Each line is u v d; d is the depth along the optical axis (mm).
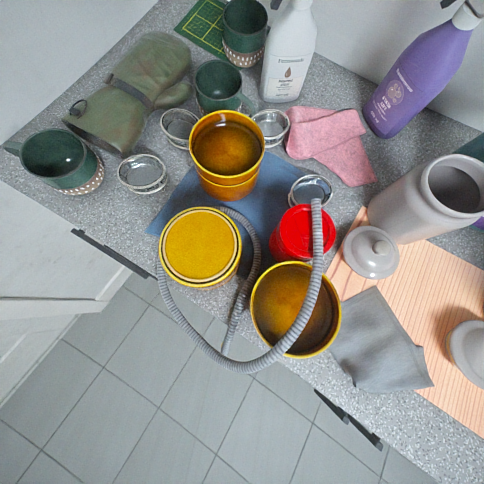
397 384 437
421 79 453
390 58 569
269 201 521
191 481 1128
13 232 647
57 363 1214
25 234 677
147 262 473
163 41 557
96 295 1176
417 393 442
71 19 515
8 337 978
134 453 1142
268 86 545
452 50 415
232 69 517
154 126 554
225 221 384
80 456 1133
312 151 547
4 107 496
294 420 1204
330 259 495
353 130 575
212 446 1160
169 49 548
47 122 540
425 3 483
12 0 440
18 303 775
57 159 496
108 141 475
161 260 369
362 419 426
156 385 1208
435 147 579
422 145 579
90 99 495
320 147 557
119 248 477
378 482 1170
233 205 514
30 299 816
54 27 499
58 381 1196
